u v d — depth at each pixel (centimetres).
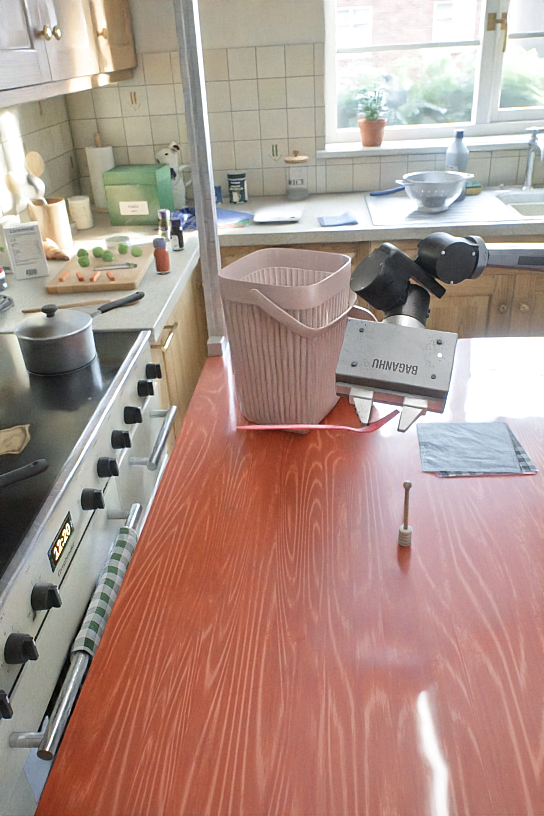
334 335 121.1
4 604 82.9
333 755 69.7
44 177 243.6
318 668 79.4
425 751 69.6
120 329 156.0
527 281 232.6
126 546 112.8
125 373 135.0
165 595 91.3
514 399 133.8
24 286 187.9
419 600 88.0
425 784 66.5
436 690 75.9
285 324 111.9
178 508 108.3
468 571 92.2
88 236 234.5
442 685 76.4
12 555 87.1
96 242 226.6
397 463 116.2
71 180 270.7
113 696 77.5
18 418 119.7
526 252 87.1
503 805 64.3
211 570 95.1
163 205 243.4
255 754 70.3
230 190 265.4
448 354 80.5
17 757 84.8
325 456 119.4
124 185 237.9
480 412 130.0
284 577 93.1
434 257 83.5
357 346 82.5
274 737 71.9
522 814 63.5
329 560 95.7
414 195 236.4
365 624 84.9
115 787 67.9
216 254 151.7
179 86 260.4
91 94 263.8
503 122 276.9
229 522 104.4
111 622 87.5
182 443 125.9
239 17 248.4
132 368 141.8
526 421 126.2
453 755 69.0
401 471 114.0
